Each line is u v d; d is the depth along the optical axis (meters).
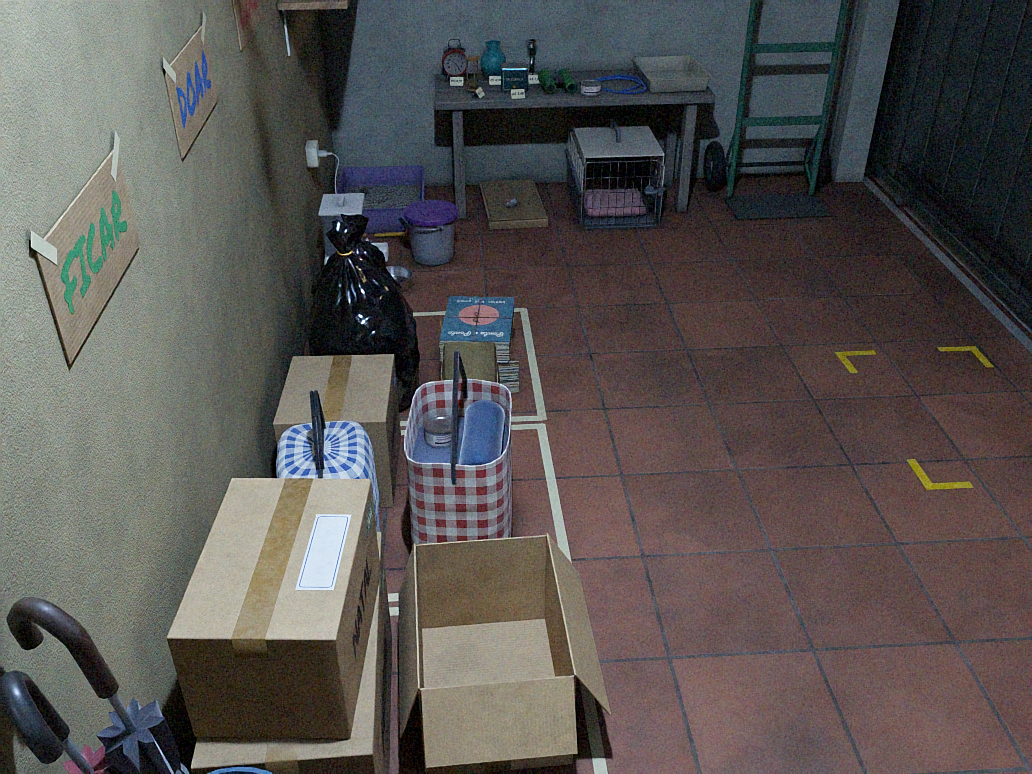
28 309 1.085
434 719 1.654
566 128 4.052
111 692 0.993
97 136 1.321
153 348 1.525
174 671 1.566
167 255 1.621
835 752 1.823
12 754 1.006
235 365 2.083
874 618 2.099
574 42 3.864
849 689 1.943
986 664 1.994
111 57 1.391
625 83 3.765
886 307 3.244
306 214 3.200
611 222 3.808
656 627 2.080
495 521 2.095
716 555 2.262
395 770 1.795
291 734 1.494
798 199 3.993
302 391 2.372
